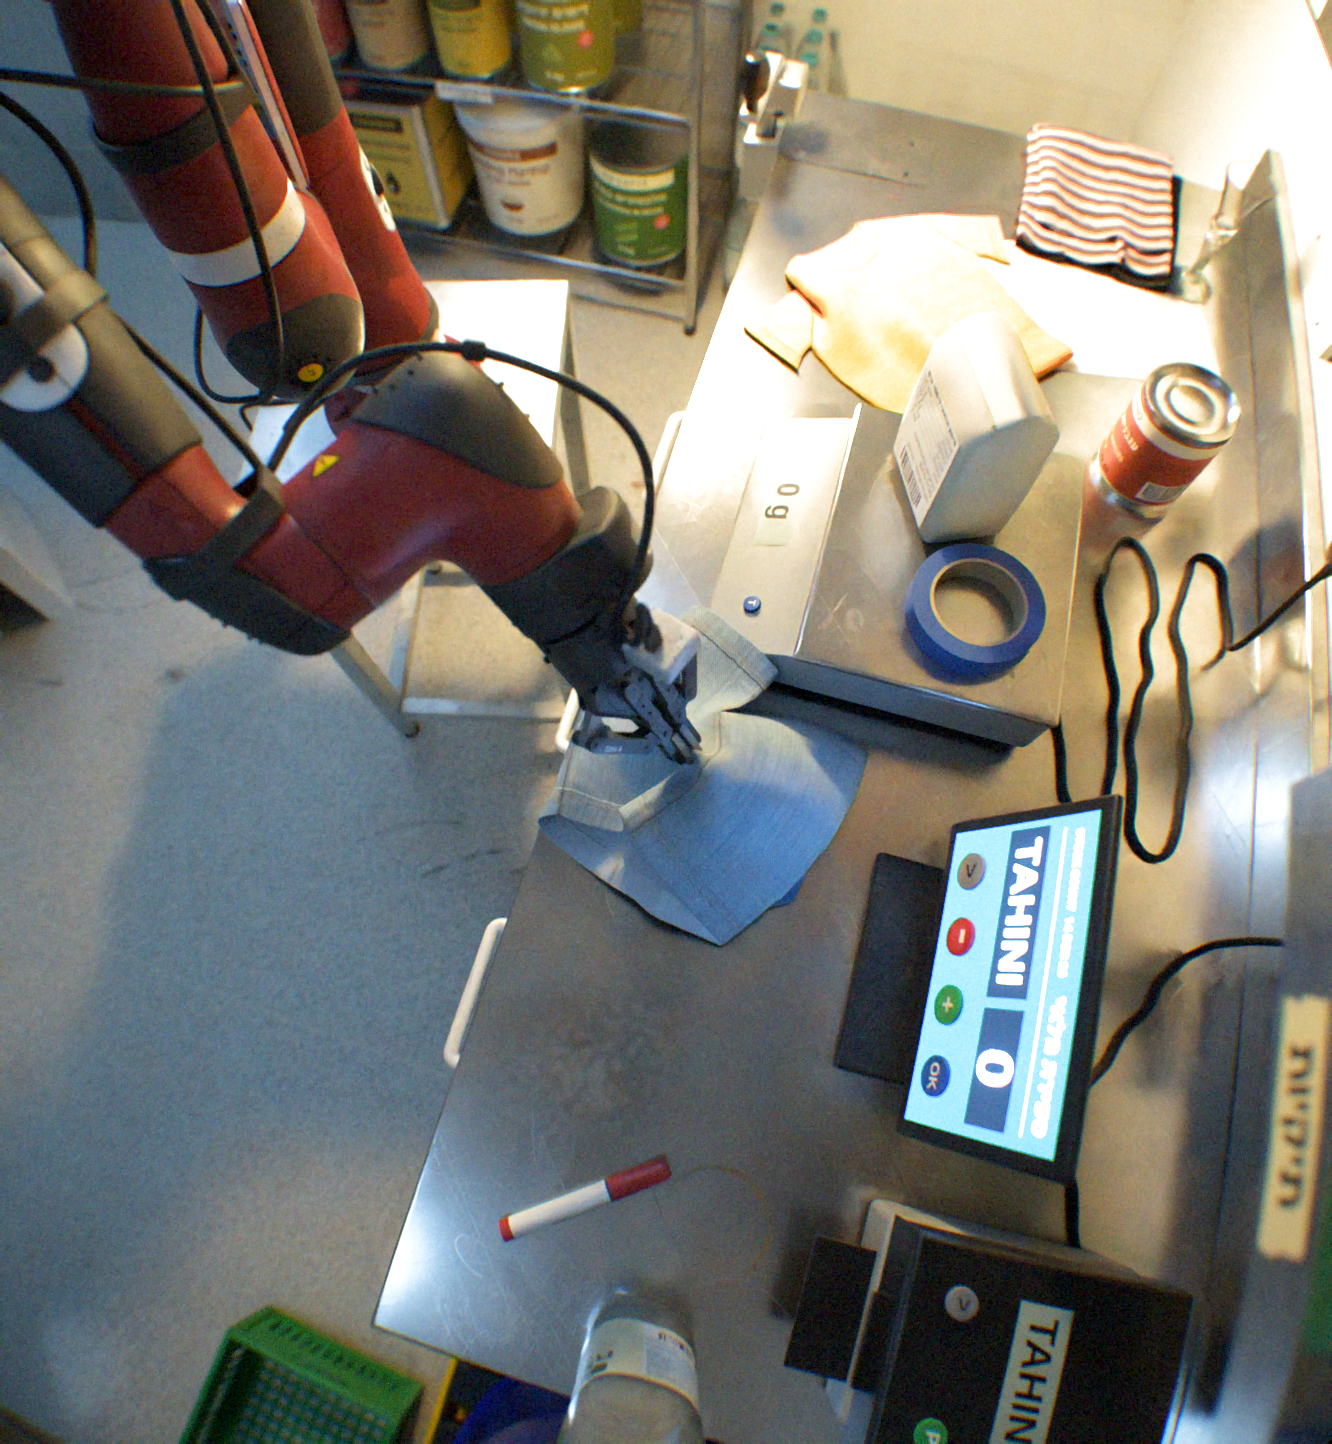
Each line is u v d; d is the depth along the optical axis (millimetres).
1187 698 787
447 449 455
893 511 769
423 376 455
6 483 1983
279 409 1086
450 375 458
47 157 2143
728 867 677
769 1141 654
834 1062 669
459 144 1990
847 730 783
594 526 515
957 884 679
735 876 681
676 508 875
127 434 395
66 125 2027
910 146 1093
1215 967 700
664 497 880
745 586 782
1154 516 872
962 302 978
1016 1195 636
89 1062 1487
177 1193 1406
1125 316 980
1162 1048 676
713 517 870
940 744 778
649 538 519
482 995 697
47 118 2011
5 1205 1383
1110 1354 473
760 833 679
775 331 958
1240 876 730
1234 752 774
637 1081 672
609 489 541
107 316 401
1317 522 778
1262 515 863
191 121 486
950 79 1775
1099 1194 635
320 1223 1395
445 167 1961
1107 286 998
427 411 450
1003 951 601
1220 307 991
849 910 722
